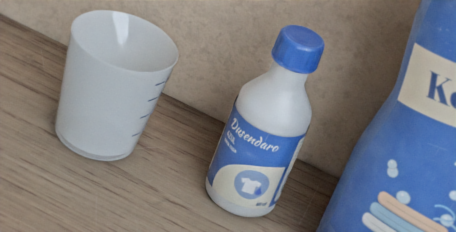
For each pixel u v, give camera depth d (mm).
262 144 626
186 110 719
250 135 626
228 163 640
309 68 614
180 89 728
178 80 726
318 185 700
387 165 596
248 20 695
